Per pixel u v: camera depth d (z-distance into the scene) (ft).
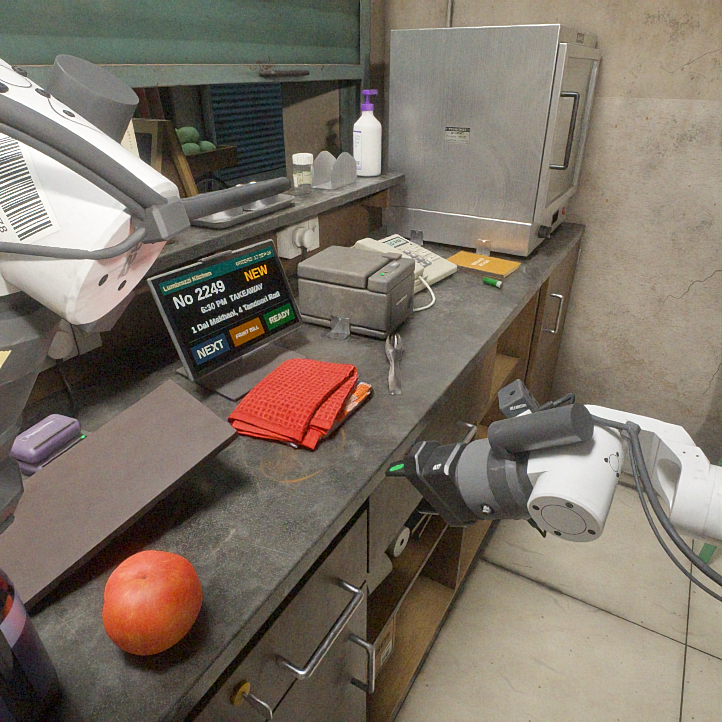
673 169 5.039
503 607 4.995
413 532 3.988
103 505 1.802
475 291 3.960
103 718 1.352
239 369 2.913
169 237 0.580
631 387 6.143
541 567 5.396
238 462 2.254
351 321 3.274
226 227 3.108
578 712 4.151
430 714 4.156
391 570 3.665
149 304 3.143
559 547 5.620
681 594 5.087
